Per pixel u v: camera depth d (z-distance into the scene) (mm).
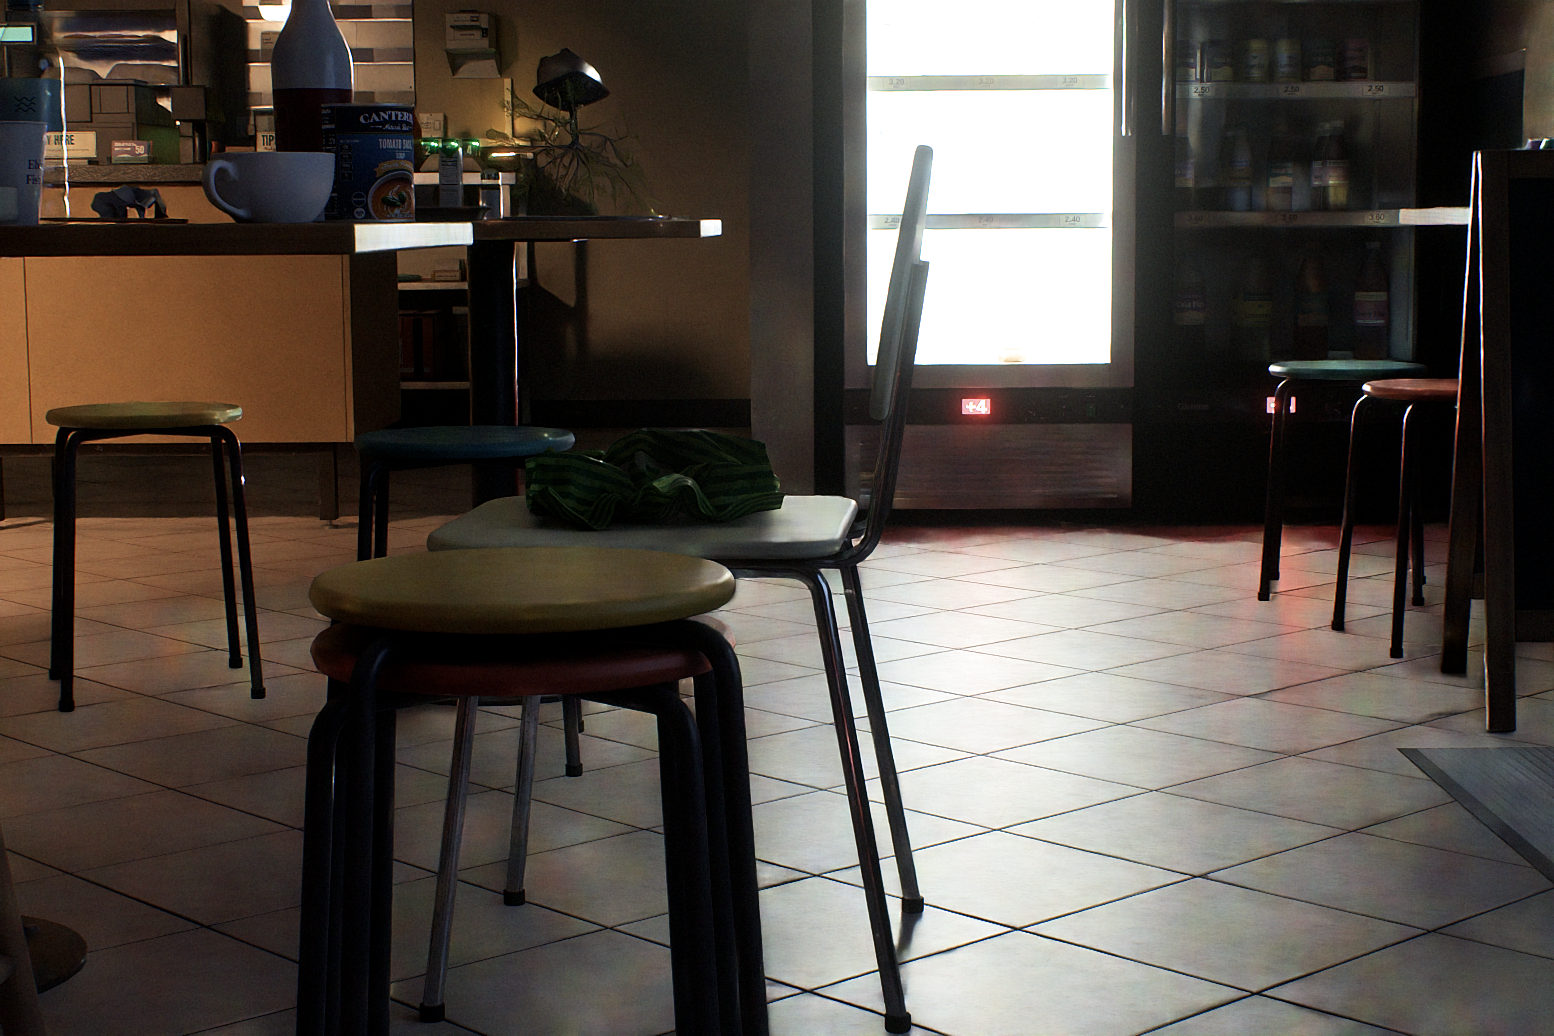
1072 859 2911
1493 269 3686
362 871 1650
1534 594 3619
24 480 7287
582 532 2344
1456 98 6231
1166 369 6004
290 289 5972
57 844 3014
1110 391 6019
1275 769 3377
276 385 6001
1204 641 4395
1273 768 3383
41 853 2971
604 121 8876
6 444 6075
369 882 1655
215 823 3114
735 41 8832
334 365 5992
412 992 2426
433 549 2320
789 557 2272
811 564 2297
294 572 5338
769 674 4106
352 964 1652
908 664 4188
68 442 3816
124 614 4782
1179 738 3581
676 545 2276
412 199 2425
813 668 4166
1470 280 3829
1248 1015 2340
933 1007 2370
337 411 6006
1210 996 2397
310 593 1750
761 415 5983
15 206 1988
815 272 6686
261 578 5252
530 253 8938
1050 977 2460
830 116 6635
